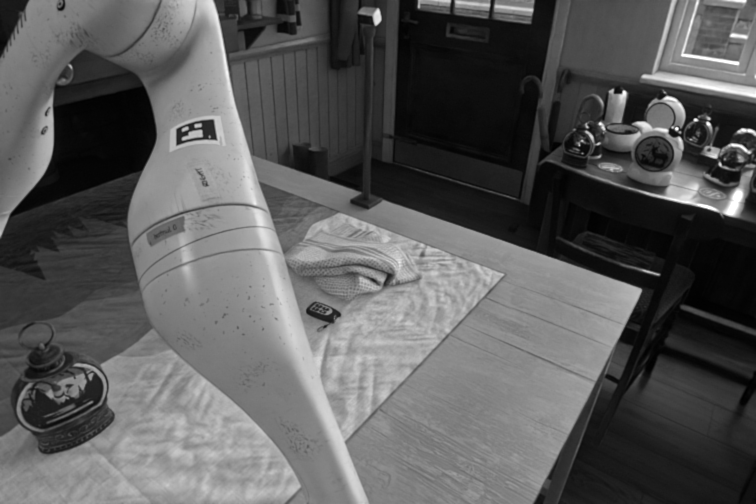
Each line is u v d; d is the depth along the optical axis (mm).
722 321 2101
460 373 838
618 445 1774
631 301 1011
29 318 924
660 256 2498
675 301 1742
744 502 1567
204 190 310
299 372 296
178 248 297
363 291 984
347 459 293
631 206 1418
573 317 966
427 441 724
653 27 2535
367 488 660
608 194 1446
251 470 677
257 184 350
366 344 890
